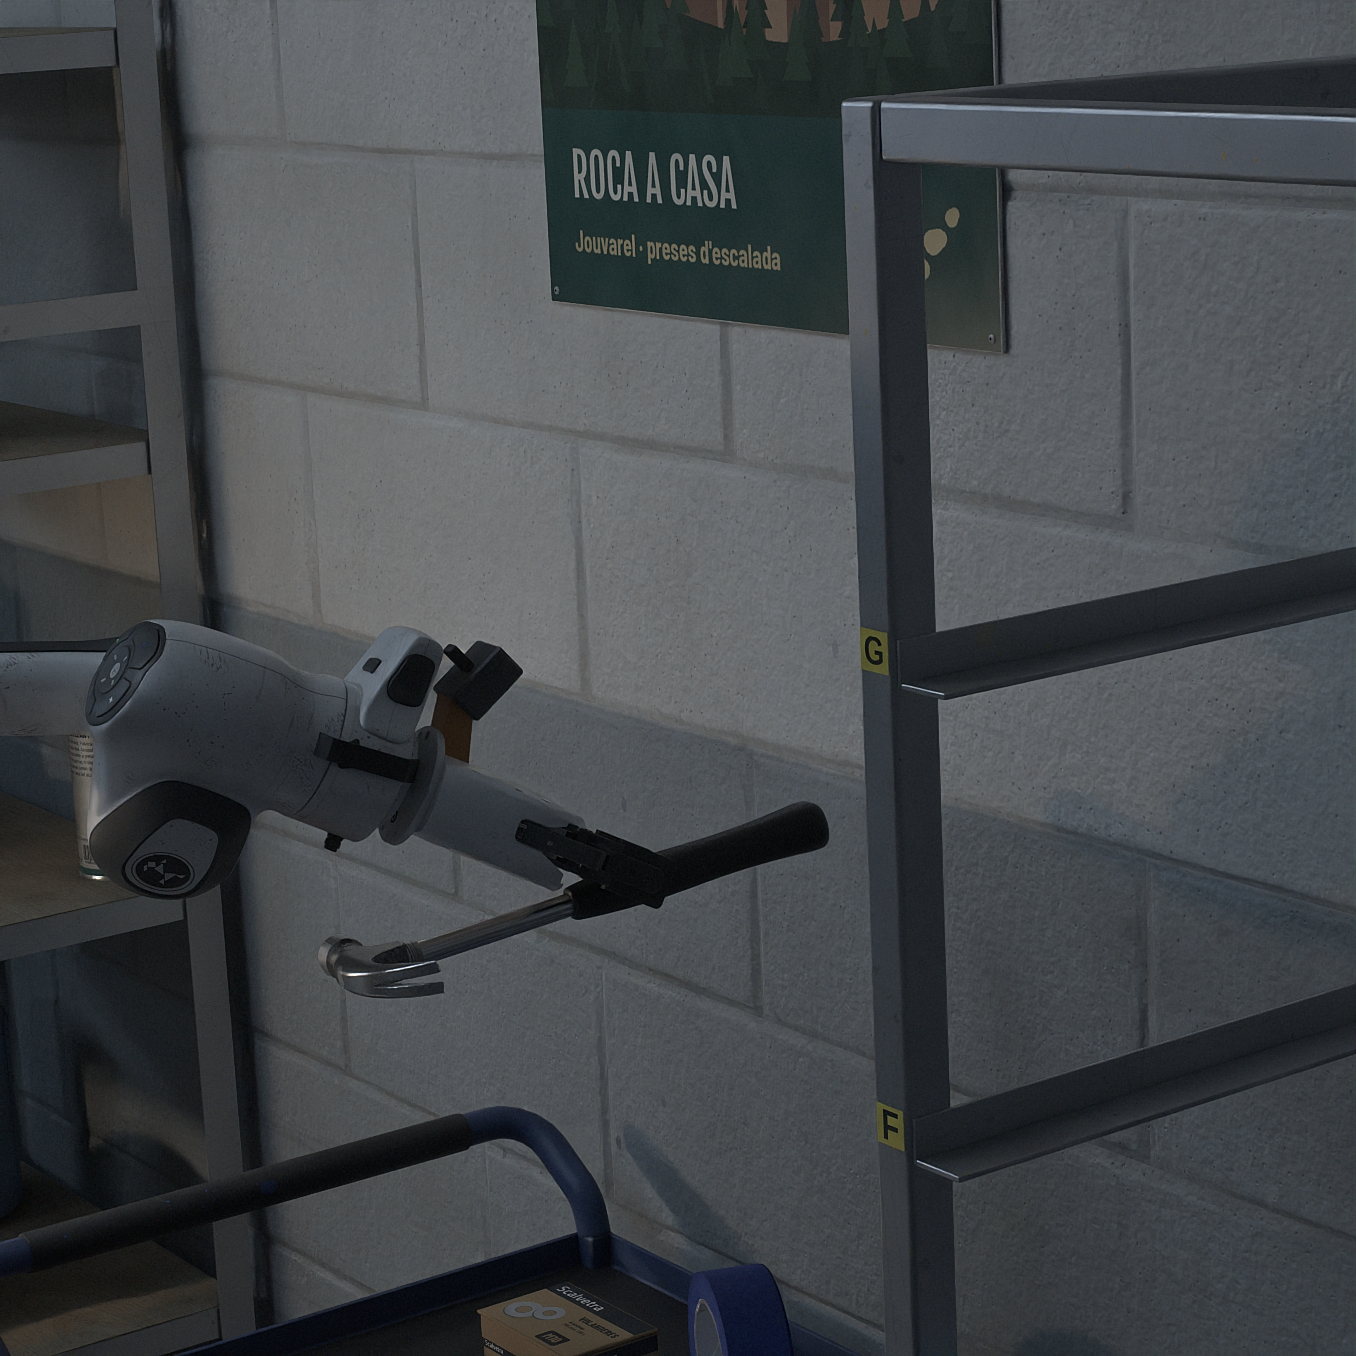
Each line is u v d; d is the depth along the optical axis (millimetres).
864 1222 2396
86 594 3255
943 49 2116
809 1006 2407
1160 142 1240
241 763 1995
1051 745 2149
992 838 2212
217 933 3081
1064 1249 2221
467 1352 2427
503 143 2543
